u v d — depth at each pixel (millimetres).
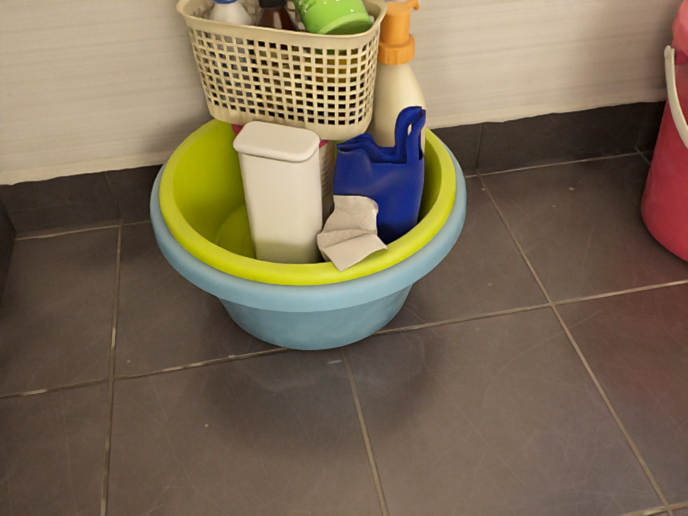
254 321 828
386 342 880
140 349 878
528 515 710
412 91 768
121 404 817
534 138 1125
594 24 1007
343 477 745
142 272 980
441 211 769
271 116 748
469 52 997
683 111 866
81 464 761
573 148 1159
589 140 1153
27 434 789
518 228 1037
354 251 713
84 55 882
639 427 784
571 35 1012
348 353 868
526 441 773
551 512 712
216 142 912
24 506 726
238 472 751
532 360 856
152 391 830
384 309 836
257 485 739
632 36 1035
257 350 874
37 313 925
